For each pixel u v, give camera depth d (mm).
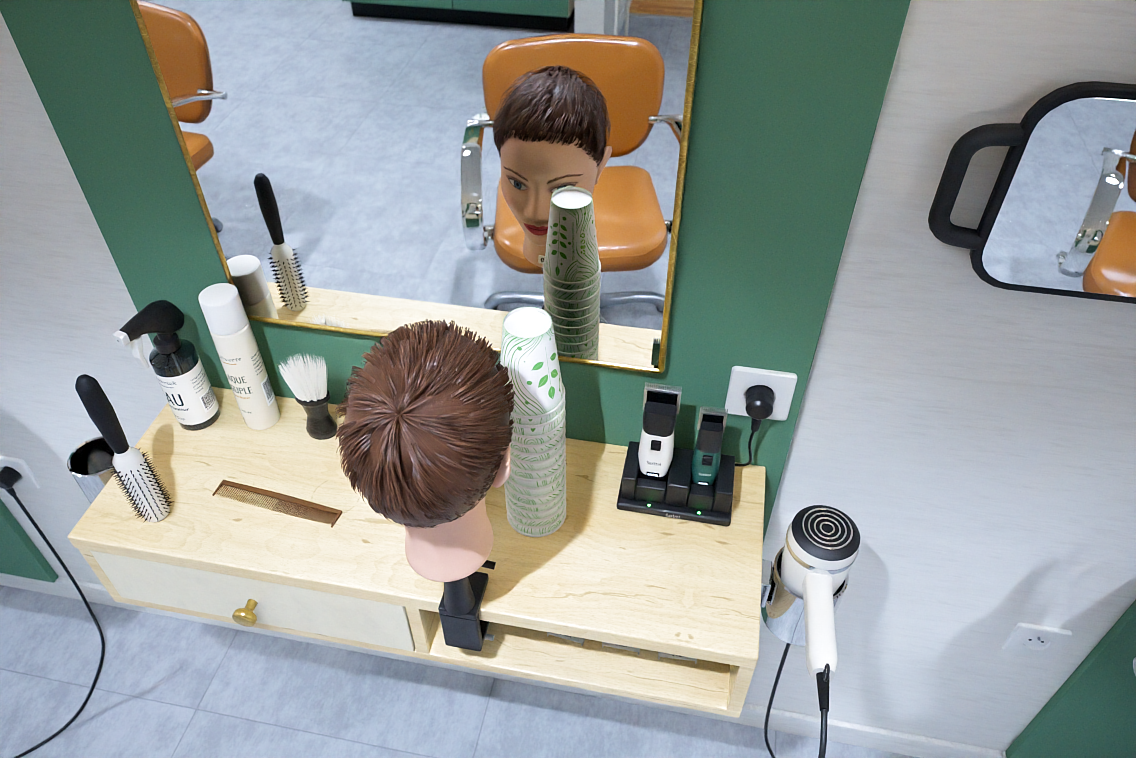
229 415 1276
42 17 934
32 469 1642
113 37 934
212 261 1138
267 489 1174
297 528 1126
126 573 1162
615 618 1029
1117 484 1122
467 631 1048
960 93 818
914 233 929
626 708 1793
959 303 979
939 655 1474
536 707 1795
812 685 1626
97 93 989
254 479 1187
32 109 1048
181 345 1270
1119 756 1548
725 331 1049
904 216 918
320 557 1094
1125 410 1037
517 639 1171
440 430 715
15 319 1336
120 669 1861
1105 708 1451
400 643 1145
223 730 1763
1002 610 1354
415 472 720
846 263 972
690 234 963
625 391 1154
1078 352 993
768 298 1002
